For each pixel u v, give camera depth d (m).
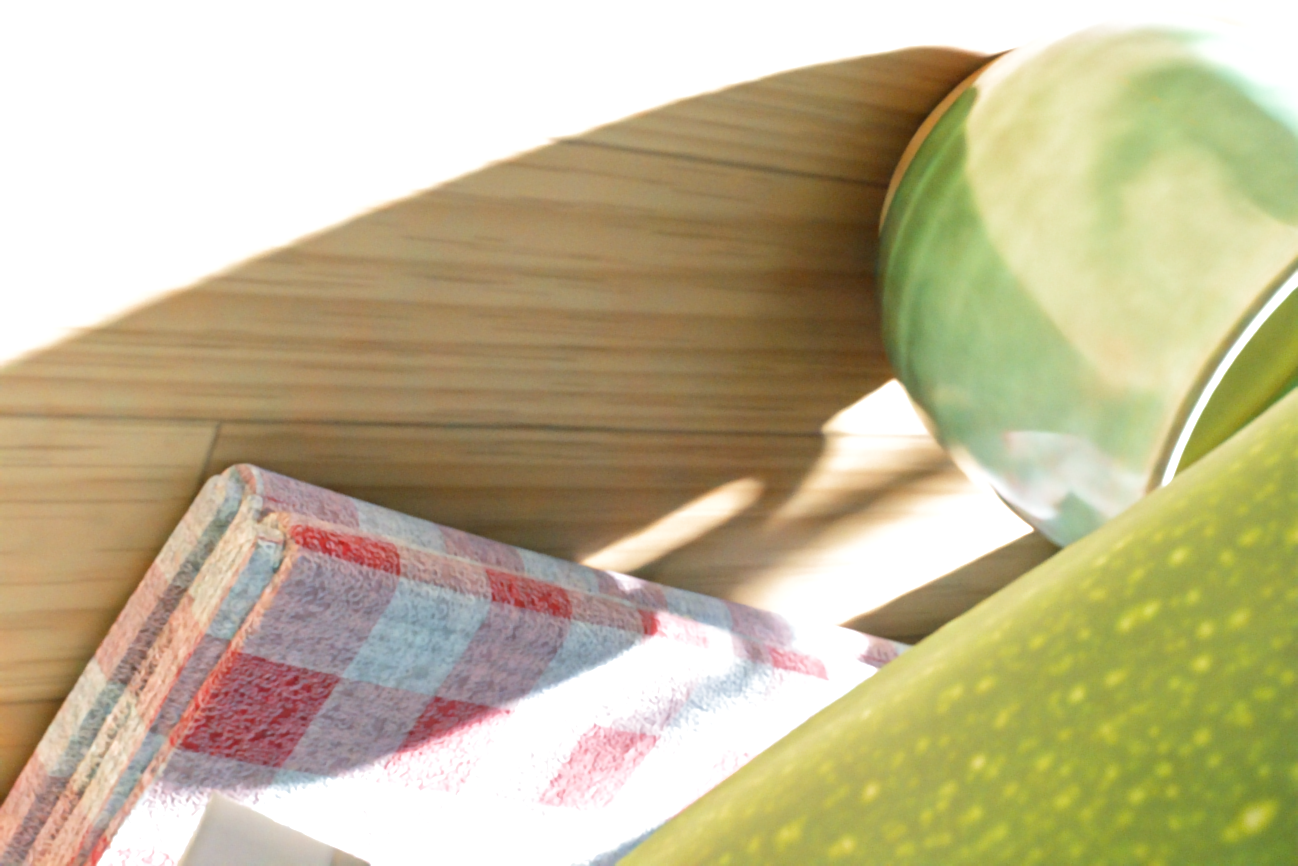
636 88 0.238
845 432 0.298
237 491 0.230
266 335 0.228
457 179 0.230
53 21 0.192
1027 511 0.251
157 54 0.200
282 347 0.230
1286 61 0.241
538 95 0.230
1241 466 0.058
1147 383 0.223
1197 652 0.054
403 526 0.247
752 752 0.294
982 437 0.247
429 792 0.256
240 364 0.228
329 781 0.245
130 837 0.233
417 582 0.235
